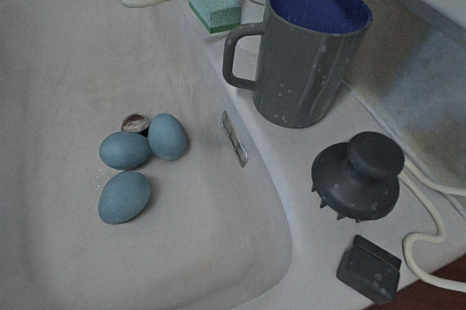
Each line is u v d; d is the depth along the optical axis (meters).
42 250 0.333
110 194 0.338
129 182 0.347
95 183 0.409
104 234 0.362
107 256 0.343
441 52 0.199
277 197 0.224
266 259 0.244
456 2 0.119
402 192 0.222
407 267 0.186
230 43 0.207
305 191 0.215
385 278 0.162
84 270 0.329
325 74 0.200
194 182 0.416
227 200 0.364
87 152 0.441
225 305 0.192
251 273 0.263
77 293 0.308
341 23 0.226
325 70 0.196
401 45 0.226
